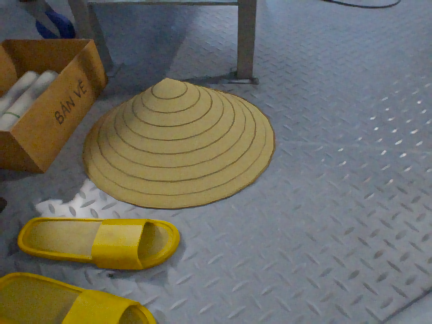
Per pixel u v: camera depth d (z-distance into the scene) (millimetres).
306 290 463
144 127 579
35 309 439
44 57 826
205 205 573
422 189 579
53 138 658
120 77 881
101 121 710
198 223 548
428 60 890
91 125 742
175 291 469
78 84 726
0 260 512
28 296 452
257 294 462
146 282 480
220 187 581
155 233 518
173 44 1003
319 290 462
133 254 459
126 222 497
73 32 986
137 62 935
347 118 725
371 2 1195
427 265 479
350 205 562
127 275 489
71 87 701
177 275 486
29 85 808
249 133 638
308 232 529
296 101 776
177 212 565
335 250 504
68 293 454
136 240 469
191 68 900
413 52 923
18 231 549
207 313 446
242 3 681
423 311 396
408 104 753
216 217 555
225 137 600
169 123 570
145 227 527
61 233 525
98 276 489
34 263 507
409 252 495
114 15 1187
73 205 585
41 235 523
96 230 527
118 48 1000
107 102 803
